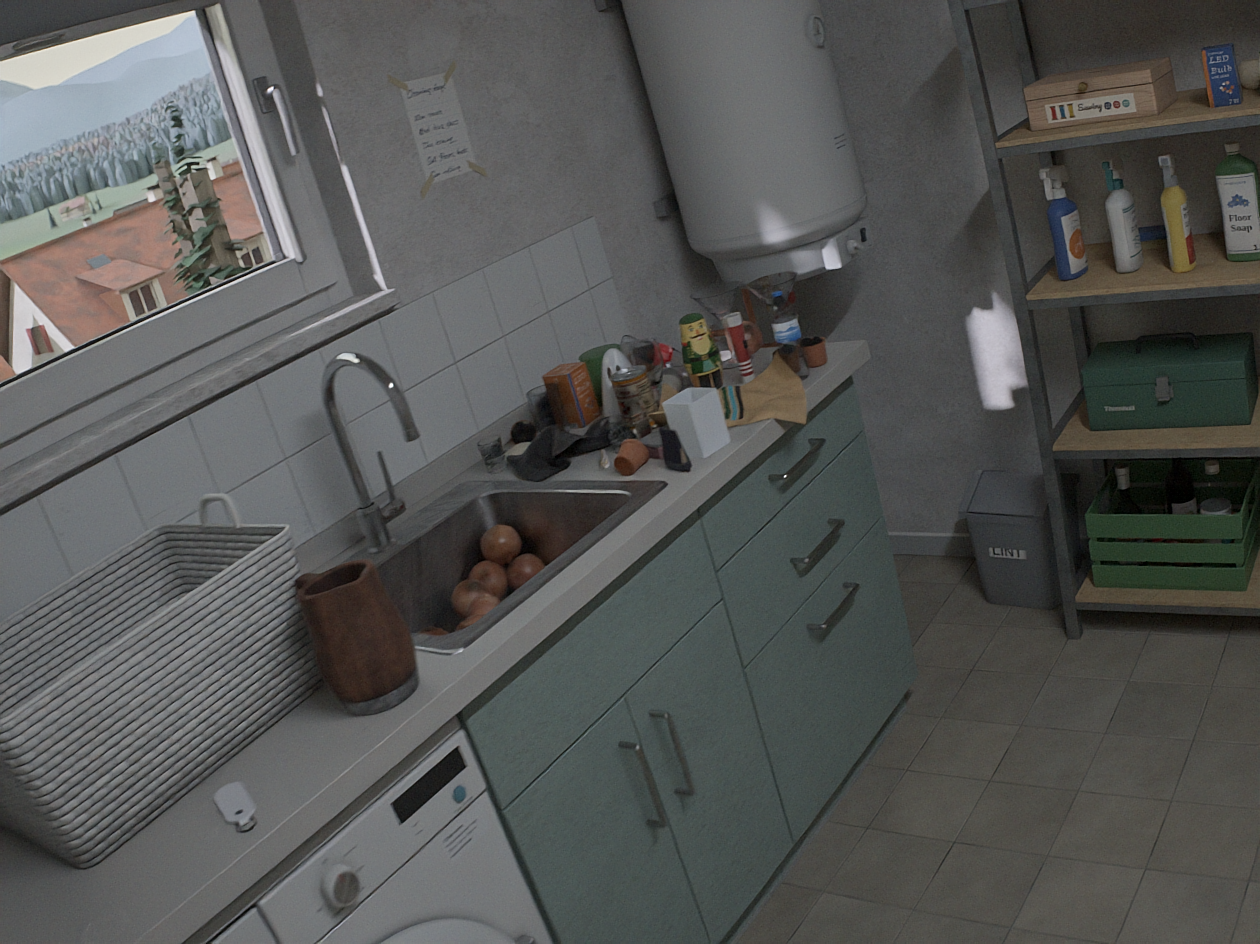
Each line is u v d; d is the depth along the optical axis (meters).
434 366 2.288
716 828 2.027
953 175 2.888
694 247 2.802
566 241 2.596
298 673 1.550
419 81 2.263
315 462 2.060
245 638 1.471
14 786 1.242
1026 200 2.804
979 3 2.270
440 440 2.298
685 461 1.982
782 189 2.600
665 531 1.859
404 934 1.443
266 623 1.501
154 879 1.227
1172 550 2.584
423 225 2.277
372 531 2.015
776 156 2.576
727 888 2.052
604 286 2.696
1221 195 2.267
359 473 1.998
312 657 1.571
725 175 2.614
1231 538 2.484
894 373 3.238
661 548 1.915
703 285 3.017
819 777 2.310
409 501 2.221
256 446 1.961
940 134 2.860
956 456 3.235
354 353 1.859
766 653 2.158
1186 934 1.820
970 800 2.353
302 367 2.040
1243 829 2.000
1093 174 2.676
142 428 1.759
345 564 1.512
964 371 3.109
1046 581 2.909
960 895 2.102
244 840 1.264
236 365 1.904
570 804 1.730
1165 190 2.311
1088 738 2.415
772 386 2.261
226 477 1.912
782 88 2.536
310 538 2.048
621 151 2.764
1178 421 2.487
